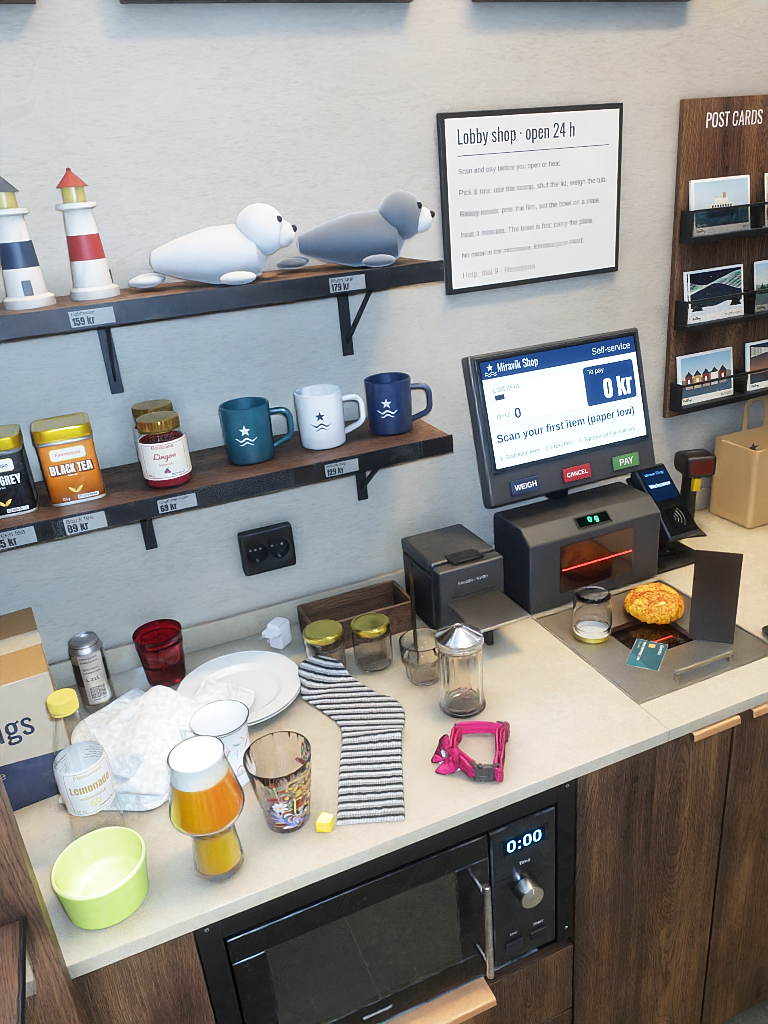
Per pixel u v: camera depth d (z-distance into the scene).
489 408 1.421
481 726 1.176
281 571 1.492
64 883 0.950
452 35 1.291
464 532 1.524
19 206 1.131
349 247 1.196
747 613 1.433
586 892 1.243
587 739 1.154
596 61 1.404
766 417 1.827
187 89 1.166
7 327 0.998
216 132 1.201
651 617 1.410
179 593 1.425
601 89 1.426
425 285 1.417
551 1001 1.303
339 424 1.292
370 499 1.517
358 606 1.522
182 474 1.182
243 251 1.120
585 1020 1.362
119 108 1.140
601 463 1.523
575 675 1.301
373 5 1.229
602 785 1.171
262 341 1.334
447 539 1.501
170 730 1.145
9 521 1.110
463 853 1.098
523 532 1.444
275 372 1.360
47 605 1.337
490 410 1.422
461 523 1.620
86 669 1.272
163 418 1.156
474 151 1.360
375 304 1.391
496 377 1.422
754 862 1.410
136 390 1.279
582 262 1.517
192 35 1.146
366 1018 1.132
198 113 1.183
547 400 1.463
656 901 1.328
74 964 0.880
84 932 0.916
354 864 0.998
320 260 1.327
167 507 1.155
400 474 1.525
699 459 1.654
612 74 1.425
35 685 1.071
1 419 1.214
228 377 1.331
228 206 1.242
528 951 1.337
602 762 1.123
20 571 1.301
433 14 1.269
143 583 1.392
